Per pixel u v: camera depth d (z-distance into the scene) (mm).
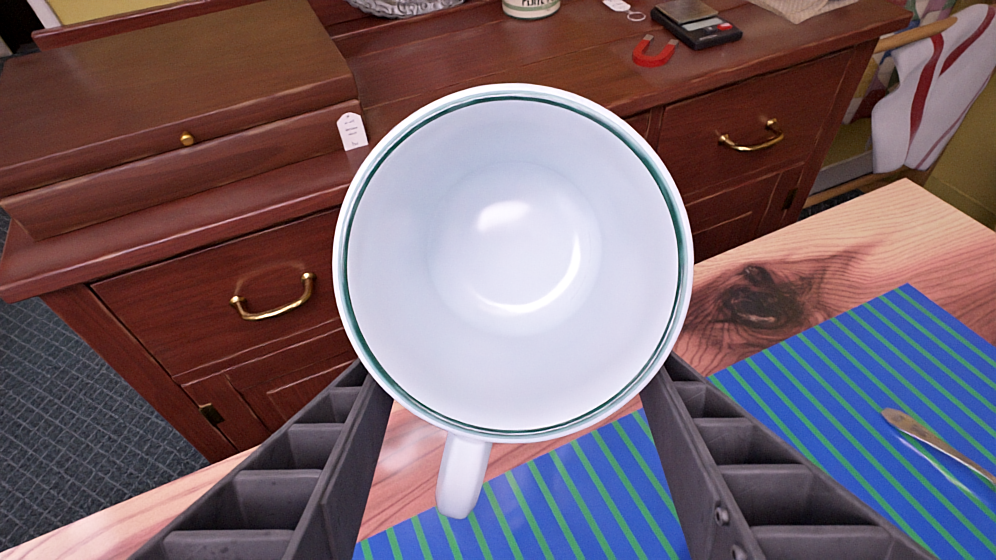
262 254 677
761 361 609
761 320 646
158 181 605
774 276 689
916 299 651
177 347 722
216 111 583
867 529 93
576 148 157
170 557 98
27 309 1777
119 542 525
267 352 794
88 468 1400
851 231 732
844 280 678
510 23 875
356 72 801
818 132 959
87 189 580
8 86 648
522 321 230
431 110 132
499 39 841
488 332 224
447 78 773
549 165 206
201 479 561
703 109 810
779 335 631
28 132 576
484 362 185
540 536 503
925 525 490
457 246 230
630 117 767
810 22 813
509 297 232
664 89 721
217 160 617
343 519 114
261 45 680
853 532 93
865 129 1790
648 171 132
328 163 657
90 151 558
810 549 94
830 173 1862
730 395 584
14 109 611
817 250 713
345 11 906
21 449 1448
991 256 688
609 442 558
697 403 138
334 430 124
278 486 111
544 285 231
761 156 941
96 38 800
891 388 578
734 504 99
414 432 580
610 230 197
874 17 810
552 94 130
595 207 208
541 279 230
